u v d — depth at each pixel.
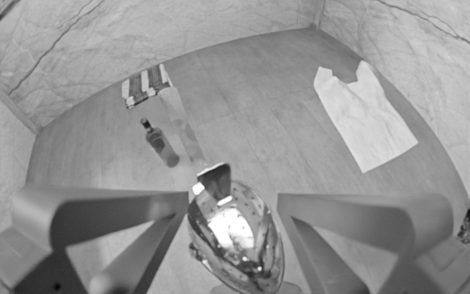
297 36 0.726
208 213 0.077
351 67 0.586
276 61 0.618
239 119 0.488
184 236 0.348
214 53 0.682
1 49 0.237
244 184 0.091
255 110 0.500
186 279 0.302
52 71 0.472
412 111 0.454
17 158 0.440
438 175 0.323
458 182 0.287
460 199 0.258
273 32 0.755
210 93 0.553
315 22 0.754
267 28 0.734
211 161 0.432
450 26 0.164
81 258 0.321
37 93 0.488
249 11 0.639
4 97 0.360
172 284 0.297
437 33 0.232
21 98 0.445
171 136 0.482
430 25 0.242
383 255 0.269
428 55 0.313
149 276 0.052
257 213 0.077
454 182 0.293
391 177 0.355
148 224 0.365
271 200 0.371
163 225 0.071
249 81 0.567
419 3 0.231
